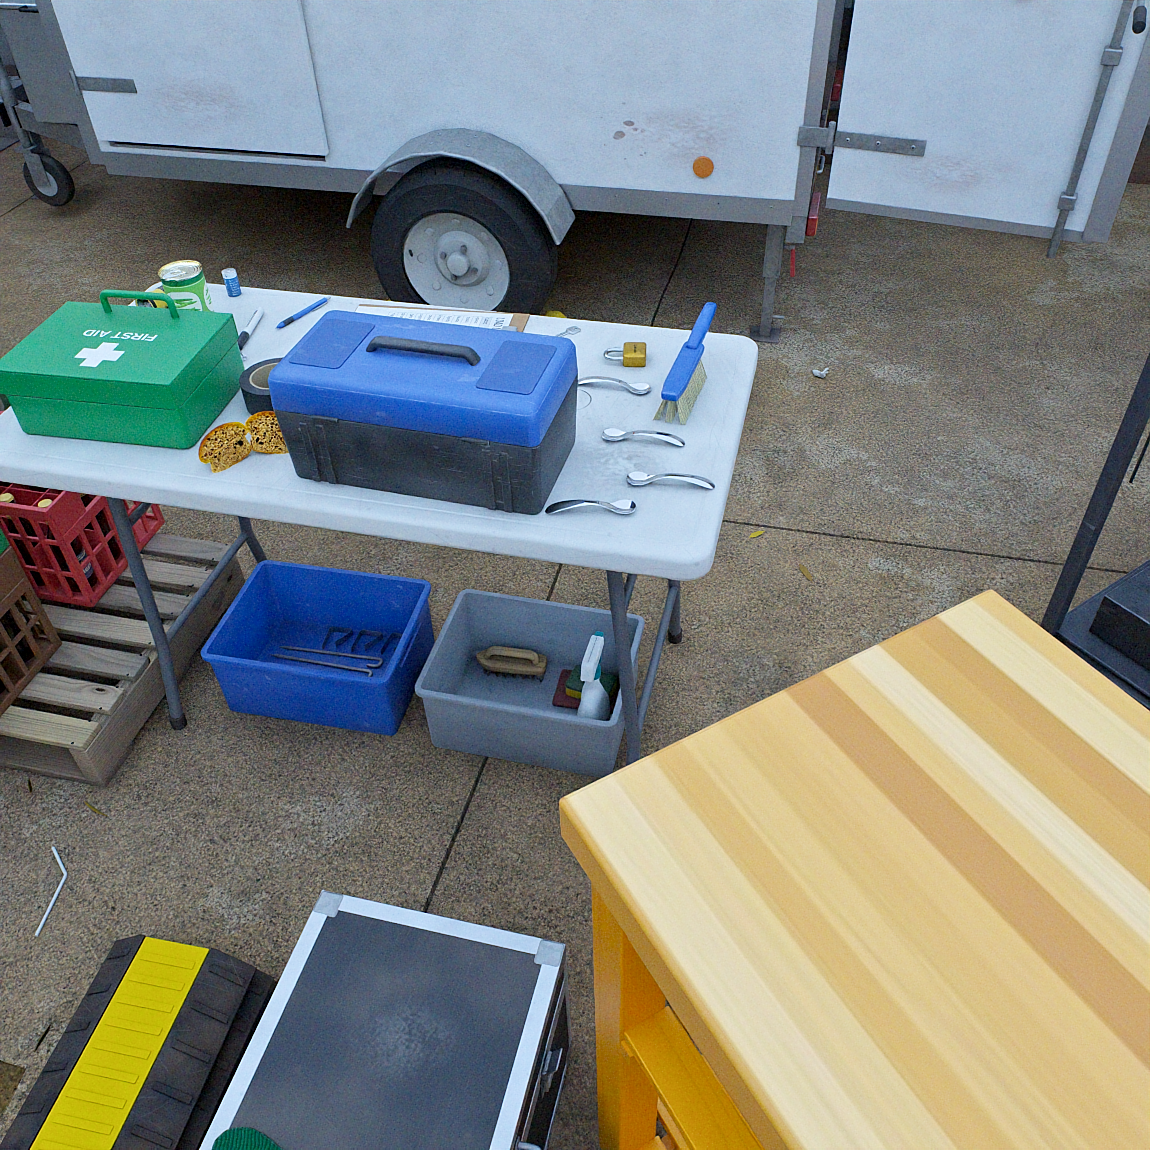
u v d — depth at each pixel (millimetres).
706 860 837
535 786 2001
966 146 2605
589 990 1696
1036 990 750
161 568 2307
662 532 1415
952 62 2498
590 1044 1631
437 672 2051
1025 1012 738
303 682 2038
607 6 2643
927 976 760
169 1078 1490
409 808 1971
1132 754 903
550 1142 1526
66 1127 1432
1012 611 1038
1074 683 965
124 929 1800
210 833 1942
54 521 2061
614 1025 1086
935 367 3095
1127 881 812
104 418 1578
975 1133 680
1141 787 877
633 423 1613
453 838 1924
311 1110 1246
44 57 3491
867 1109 692
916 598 2360
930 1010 741
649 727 2102
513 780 2013
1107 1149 670
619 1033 1080
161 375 1527
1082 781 884
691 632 2299
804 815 866
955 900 804
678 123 2795
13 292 3629
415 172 2920
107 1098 1458
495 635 2222
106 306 1669
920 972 762
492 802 1976
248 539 2293
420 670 2210
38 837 1946
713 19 2603
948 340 3210
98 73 3083
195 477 1541
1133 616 1959
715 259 3671
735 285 3520
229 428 1538
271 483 1523
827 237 3779
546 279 3024
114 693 2032
